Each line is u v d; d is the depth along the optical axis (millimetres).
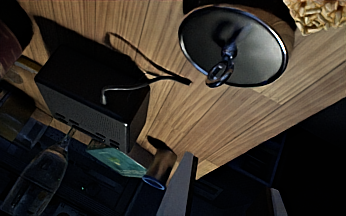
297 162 1902
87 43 318
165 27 245
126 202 1244
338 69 205
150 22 248
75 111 340
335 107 580
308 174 1807
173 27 241
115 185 1297
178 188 82
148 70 309
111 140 368
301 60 212
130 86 288
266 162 1572
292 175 1880
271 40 186
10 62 321
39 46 372
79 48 334
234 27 190
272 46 189
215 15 188
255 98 270
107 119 317
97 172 1265
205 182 1527
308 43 198
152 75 310
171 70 291
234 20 185
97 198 1227
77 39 320
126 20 259
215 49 214
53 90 315
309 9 153
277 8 183
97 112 312
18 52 326
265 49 194
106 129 345
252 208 101
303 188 1580
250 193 1437
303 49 204
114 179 1262
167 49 267
